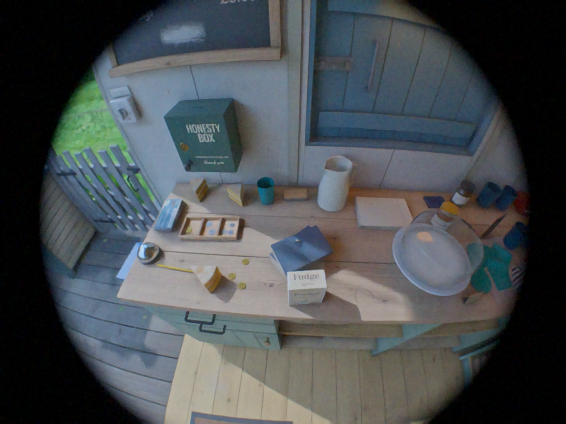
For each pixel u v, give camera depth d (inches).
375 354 48.54
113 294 61.27
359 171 35.21
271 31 20.99
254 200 36.24
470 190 31.23
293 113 28.42
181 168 37.30
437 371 46.70
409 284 26.16
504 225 31.63
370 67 24.96
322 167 35.16
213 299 25.57
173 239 31.36
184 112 25.23
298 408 43.96
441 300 24.57
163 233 32.10
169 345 52.62
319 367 49.46
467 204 34.82
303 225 32.59
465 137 29.75
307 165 35.07
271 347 46.61
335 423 41.63
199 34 21.48
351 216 33.56
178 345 52.71
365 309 24.44
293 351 51.98
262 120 29.79
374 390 45.54
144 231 73.27
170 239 31.36
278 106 28.13
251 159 34.95
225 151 28.25
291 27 20.87
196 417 42.17
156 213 64.80
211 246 30.47
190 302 25.32
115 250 71.78
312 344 48.91
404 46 22.57
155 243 30.93
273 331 33.53
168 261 28.97
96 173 54.15
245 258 29.01
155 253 28.62
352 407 43.57
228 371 49.08
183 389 46.12
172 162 36.38
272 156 34.23
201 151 28.46
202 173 37.90
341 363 49.83
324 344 48.82
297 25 20.68
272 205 35.41
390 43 22.59
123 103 26.91
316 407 43.97
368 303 24.88
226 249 30.11
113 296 60.85
